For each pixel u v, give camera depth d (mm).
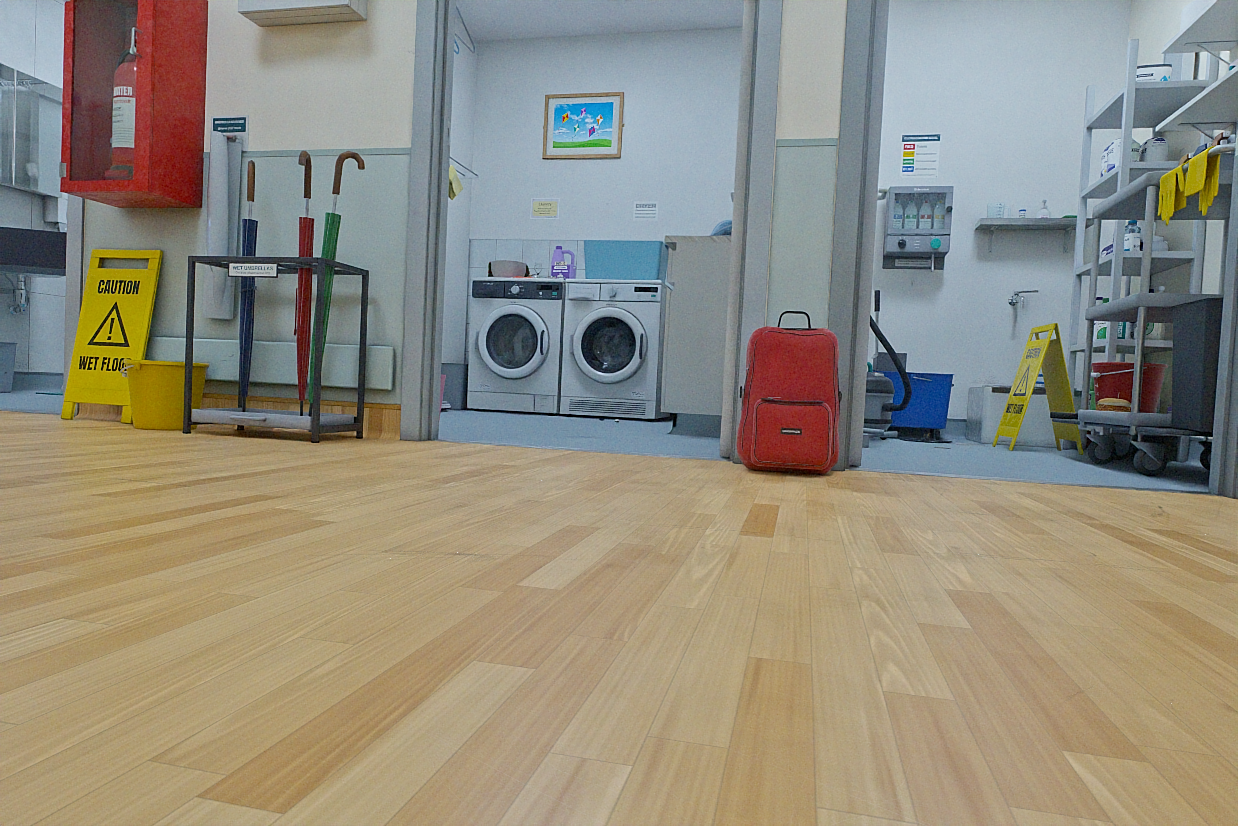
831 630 711
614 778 424
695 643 655
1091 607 839
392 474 1656
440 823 373
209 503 1202
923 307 4531
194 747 435
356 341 2559
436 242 2538
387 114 2515
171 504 1178
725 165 5163
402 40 2497
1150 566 1076
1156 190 2572
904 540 1181
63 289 4953
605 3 4895
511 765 433
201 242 2684
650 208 5282
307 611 690
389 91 2512
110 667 543
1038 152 4374
